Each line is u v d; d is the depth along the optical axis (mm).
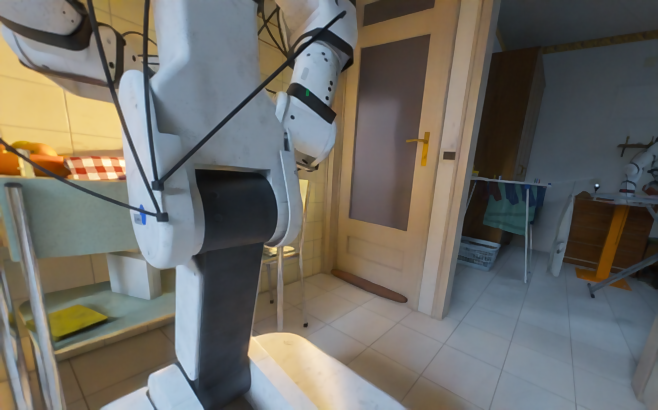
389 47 1742
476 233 3163
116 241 582
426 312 1753
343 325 1531
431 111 1624
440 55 1466
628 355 1521
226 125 396
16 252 485
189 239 353
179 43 349
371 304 1807
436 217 1622
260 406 605
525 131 2978
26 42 387
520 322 1769
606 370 1370
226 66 389
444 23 1432
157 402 525
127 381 1021
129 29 1052
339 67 569
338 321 1566
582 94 3370
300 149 524
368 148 1945
